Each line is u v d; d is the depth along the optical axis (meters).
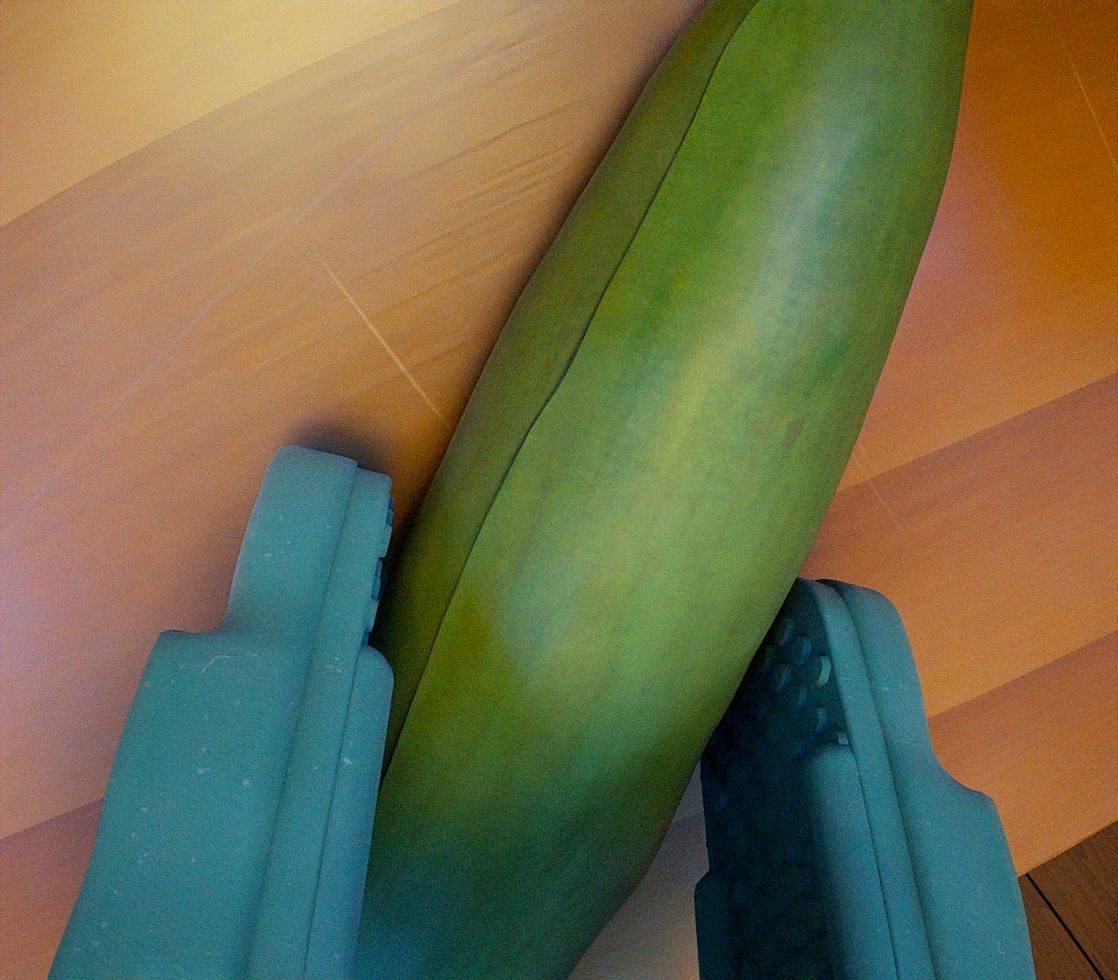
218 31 0.081
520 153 0.091
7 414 0.094
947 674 0.130
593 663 0.077
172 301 0.092
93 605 0.106
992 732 0.138
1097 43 0.091
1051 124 0.096
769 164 0.068
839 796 0.074
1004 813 0.147
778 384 0.072
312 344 0.097
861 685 0.082
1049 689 0.136
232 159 0.087
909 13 0.067
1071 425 0.115
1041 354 0.109
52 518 0.100
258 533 0.074
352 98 0.086
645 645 0.077
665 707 0.081
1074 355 0.110
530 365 0.079
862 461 0.113
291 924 0.054
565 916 0.091
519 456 0.077
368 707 0.067
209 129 0.085
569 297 0.077
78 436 0.097
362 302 0.095
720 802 0.098
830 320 0.071
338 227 0.091
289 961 0.052
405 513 0.107
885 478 0.114
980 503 0.118
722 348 0.070
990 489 0.117
